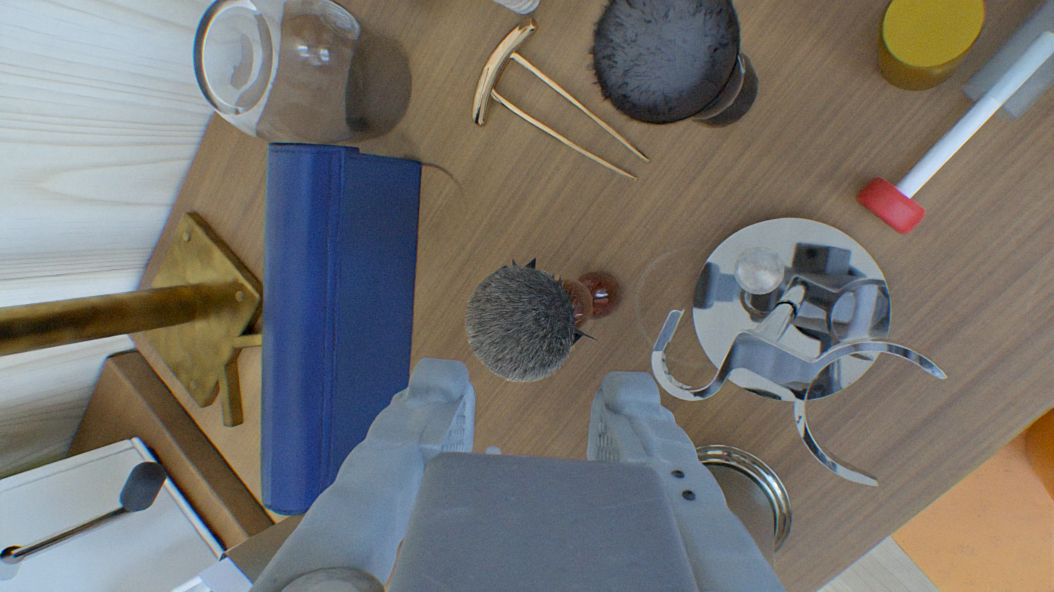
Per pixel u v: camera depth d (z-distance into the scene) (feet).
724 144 1.068
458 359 1.361
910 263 0.970
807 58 0.998
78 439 2.056
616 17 0.755
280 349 1.111
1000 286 0.924
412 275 1.363
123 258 1.739
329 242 1.129
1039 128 0.882
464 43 1.262
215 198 1.633
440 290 1.360
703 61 0.722
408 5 1.308
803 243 1.005
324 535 0.410
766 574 0.402
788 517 1.088
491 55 1.199
